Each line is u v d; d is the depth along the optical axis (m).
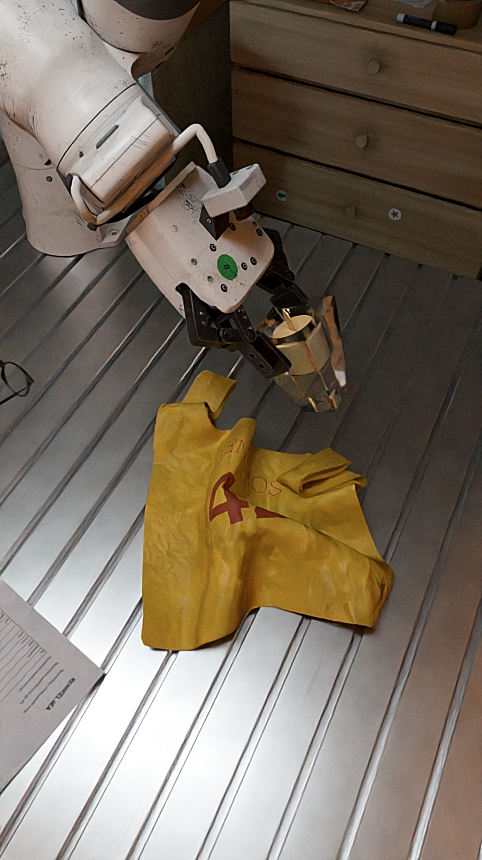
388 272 0.924
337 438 0.773
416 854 0.532
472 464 0.749
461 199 1.521
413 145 1.476
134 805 0.545
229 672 0.607
